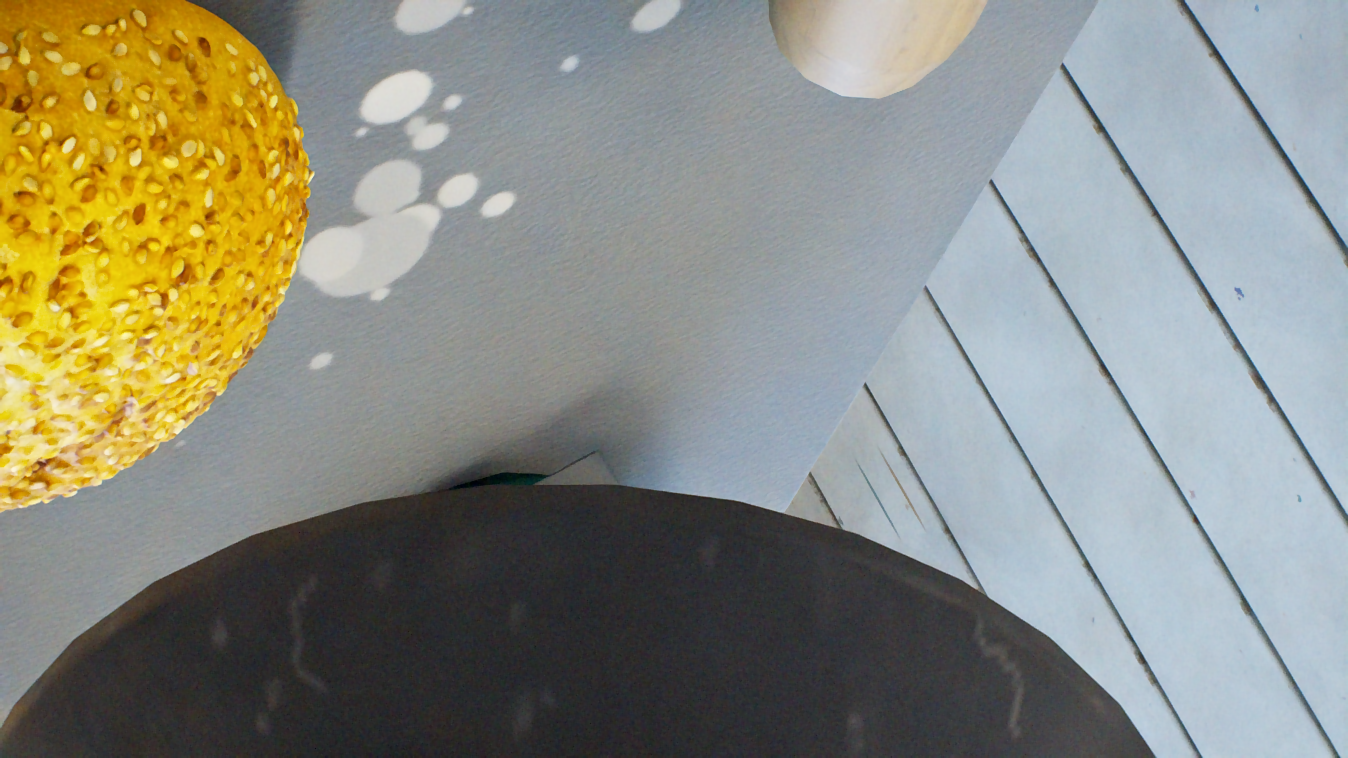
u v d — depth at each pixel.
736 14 0.394
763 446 0.523
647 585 0.052
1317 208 1.698
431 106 0.378
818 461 2.234
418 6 0.357
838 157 0.443
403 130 0.380
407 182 0.391
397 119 0.377
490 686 0.052
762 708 0.052
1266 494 1.793
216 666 0.053
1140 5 1.787
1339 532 1.743
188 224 0.314
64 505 0.421
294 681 0.052
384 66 0.365
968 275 2.010
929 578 0.053
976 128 0.456
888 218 0.468
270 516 0.455
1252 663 1.843
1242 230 1.756
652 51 0.392
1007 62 0.442
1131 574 1.931
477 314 0.431
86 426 0.327
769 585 0.052
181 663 0.053
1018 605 2.051
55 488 0.338
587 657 0.052
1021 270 1.957
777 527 0.052
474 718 0.052
